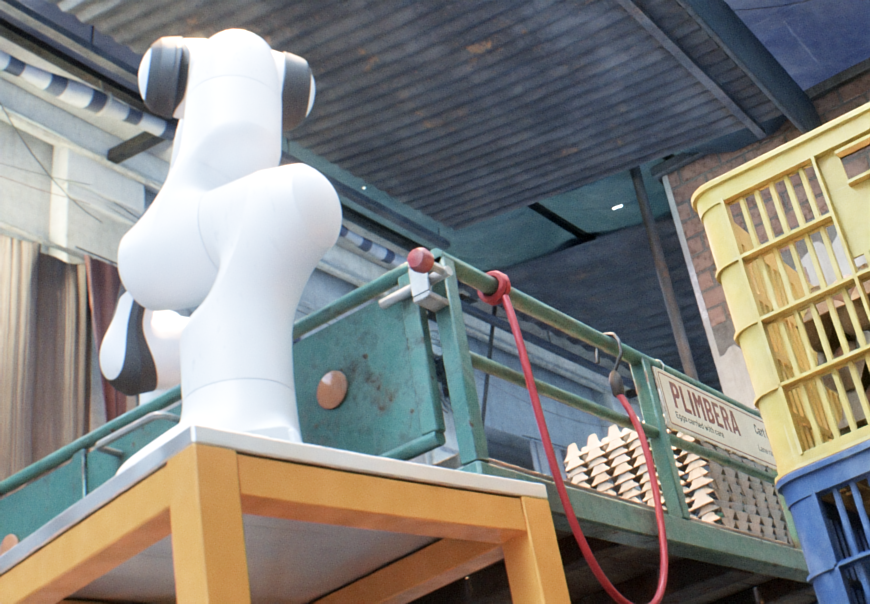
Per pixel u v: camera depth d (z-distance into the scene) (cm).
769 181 112.5
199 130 123.5
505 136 464.5
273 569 109.3
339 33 384.7
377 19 381.1
